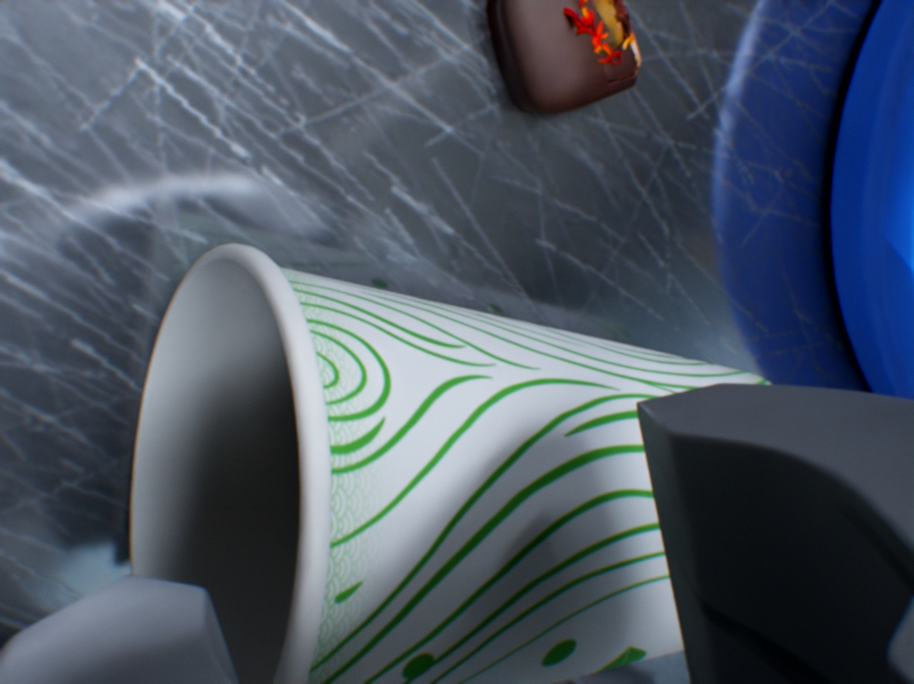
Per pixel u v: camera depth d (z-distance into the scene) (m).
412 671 0.156
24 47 0.185
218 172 0.202
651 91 0.232
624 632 0.181
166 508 0.205
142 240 0.199
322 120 0.207
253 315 0.196
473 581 0.155
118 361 0.202
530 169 0.225
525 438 0.164
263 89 0.202
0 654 0.118
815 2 0.243
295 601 0.138
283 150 0.205
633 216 0.237
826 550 0.099
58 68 0.188
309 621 0.138
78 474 0.203
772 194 0.249
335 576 0.142
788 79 0.245
